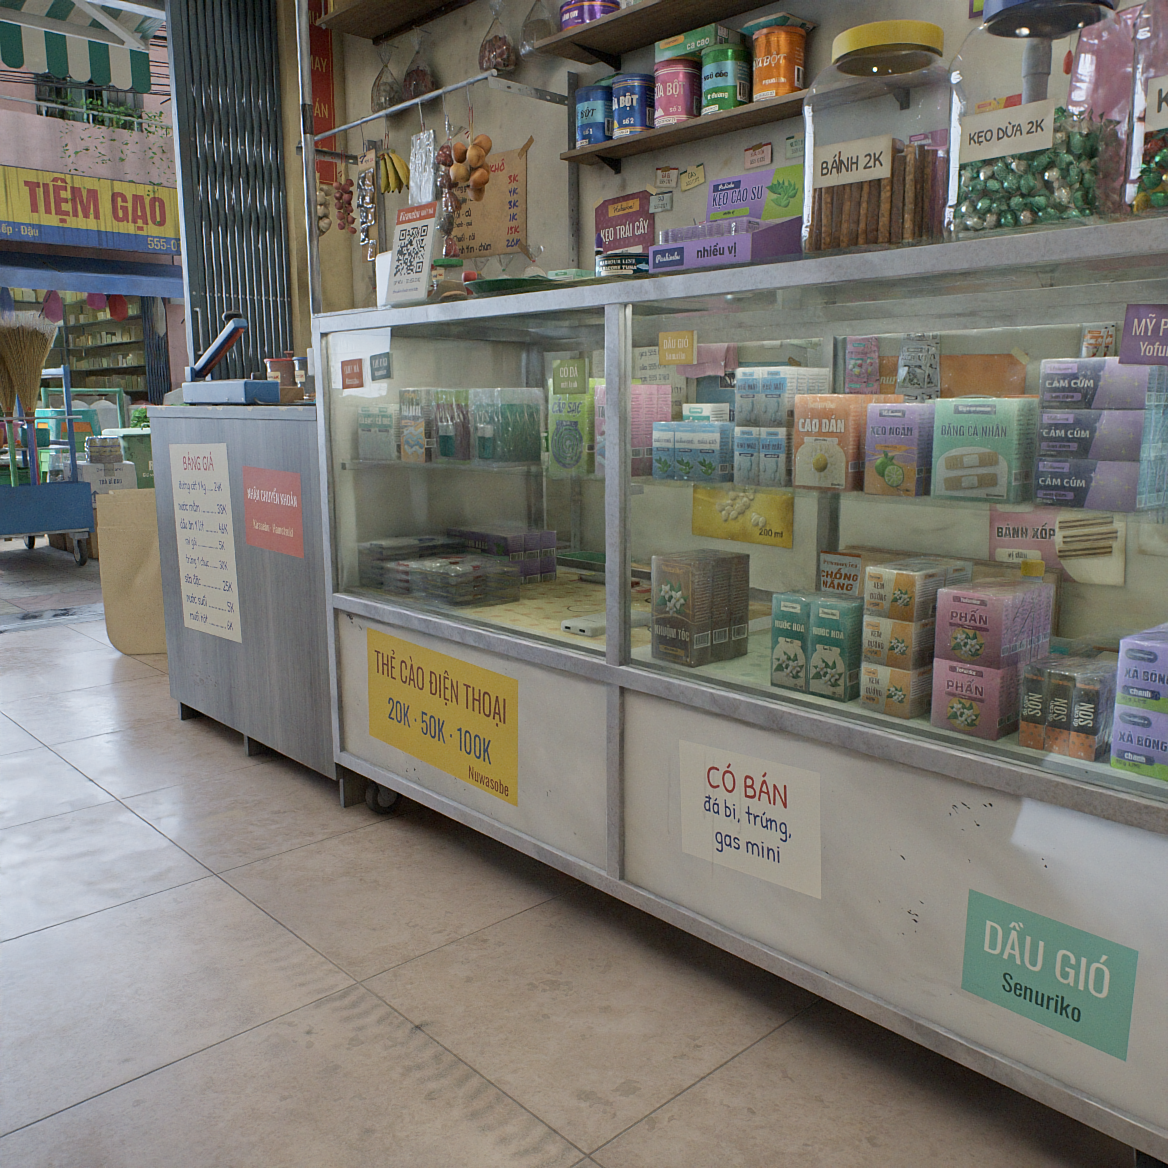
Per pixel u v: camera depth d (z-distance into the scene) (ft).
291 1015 4.361
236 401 7.320
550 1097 3.841
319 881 5.576
